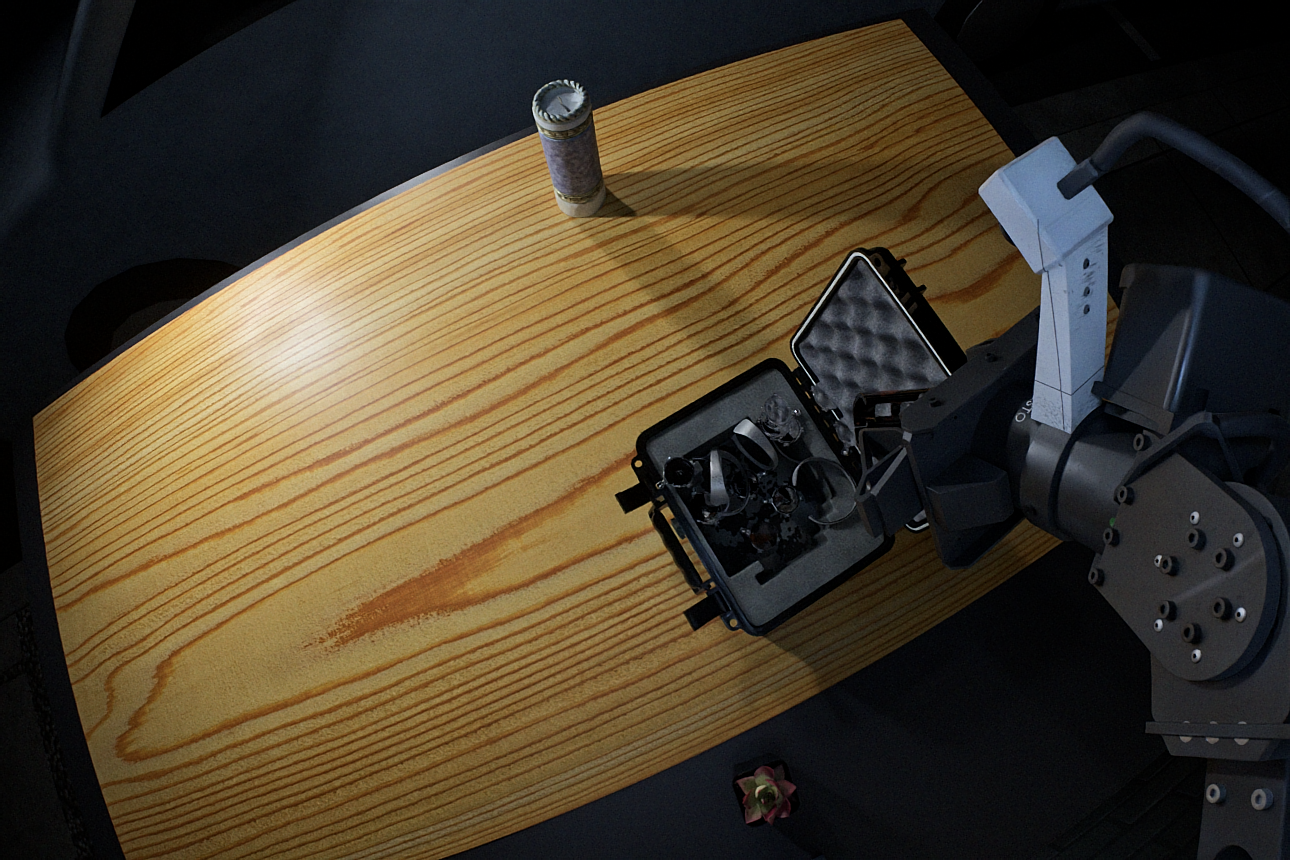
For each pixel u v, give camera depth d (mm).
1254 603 117
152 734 586
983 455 270
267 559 645
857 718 605
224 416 690
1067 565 642
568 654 623
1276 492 1470
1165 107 1852
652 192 762
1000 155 785
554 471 672
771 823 528
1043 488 235
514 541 653
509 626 630
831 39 838
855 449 599
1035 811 571
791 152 779
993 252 743
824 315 554
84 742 577
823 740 600
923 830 572
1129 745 585
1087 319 201
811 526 643
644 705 610
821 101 803
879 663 620
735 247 741
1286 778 106
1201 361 166
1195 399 182
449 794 583
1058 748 589
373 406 692
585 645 626
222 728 593
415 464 674
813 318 565
